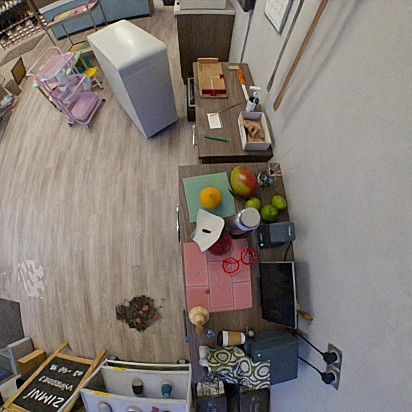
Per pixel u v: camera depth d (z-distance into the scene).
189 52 1.483
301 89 0.556
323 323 0.503
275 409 0.756
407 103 0.200
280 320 0.583
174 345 1.318
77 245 1.466
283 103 0.712
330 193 0.495
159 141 1.723
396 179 0.263
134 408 0.704
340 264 0.452
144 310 1.368
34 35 2.484
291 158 0.721
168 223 1.550
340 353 0.389
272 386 0.864
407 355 0.183
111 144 1.703
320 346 0.495
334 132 0.440
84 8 1.307
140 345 1.300
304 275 0.656
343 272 0.436
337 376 0.371
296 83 0.578
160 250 1.497
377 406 0.196
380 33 0.192
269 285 0.653
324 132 0.485
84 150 1.681
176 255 1.494
